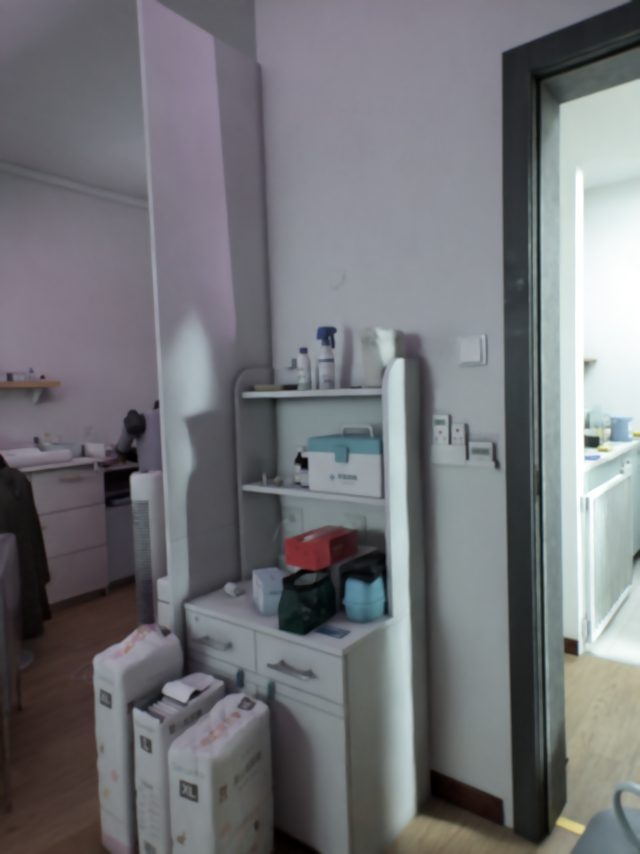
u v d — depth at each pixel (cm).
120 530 389.7
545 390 162.9
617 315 452.6
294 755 160.0
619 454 347.1
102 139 341.8
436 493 178.7
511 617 165.3
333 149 193.0
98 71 270.9
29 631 282.1
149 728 152.9
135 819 162.6
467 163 165.9
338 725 149.9
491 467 164.5
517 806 168.3
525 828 167.4
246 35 246.8
